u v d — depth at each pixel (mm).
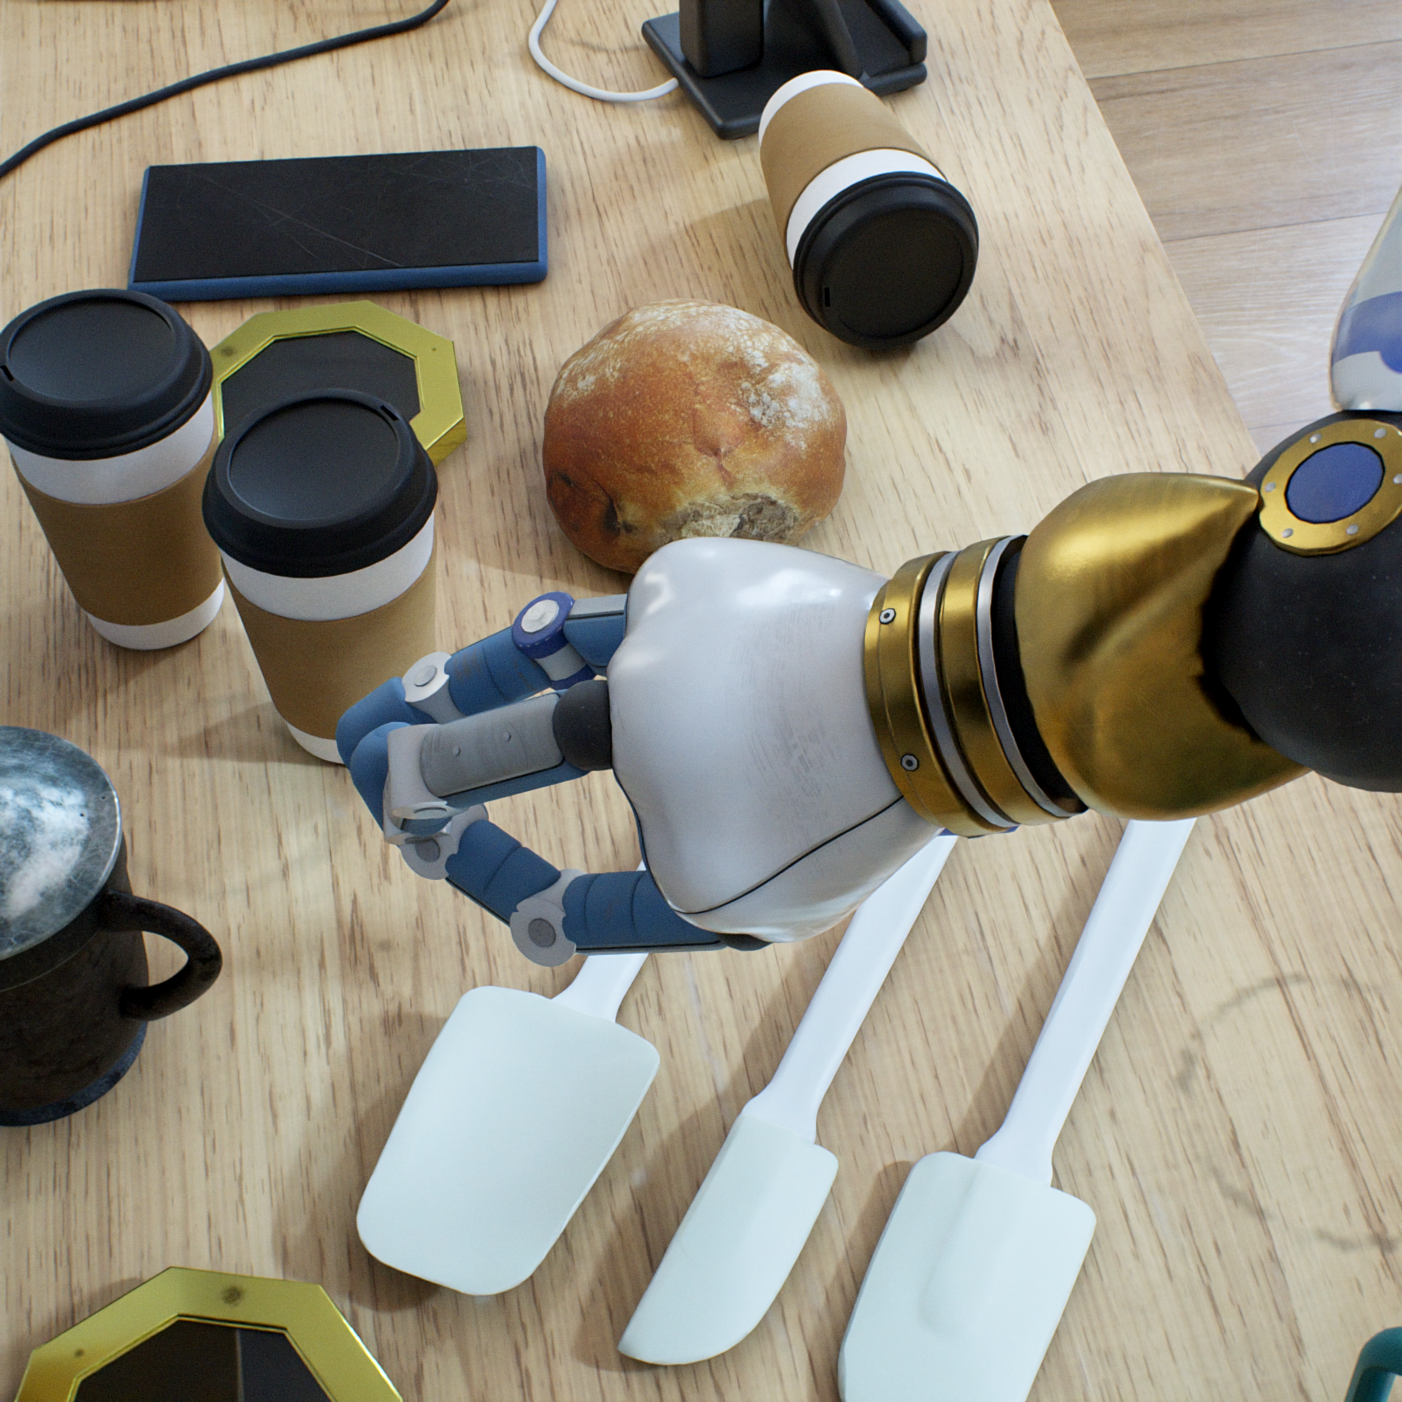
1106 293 944
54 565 865
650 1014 740
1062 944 752
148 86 1043
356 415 750
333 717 779
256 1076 729
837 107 928
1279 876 767
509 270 949
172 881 776
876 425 900
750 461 828
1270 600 486
